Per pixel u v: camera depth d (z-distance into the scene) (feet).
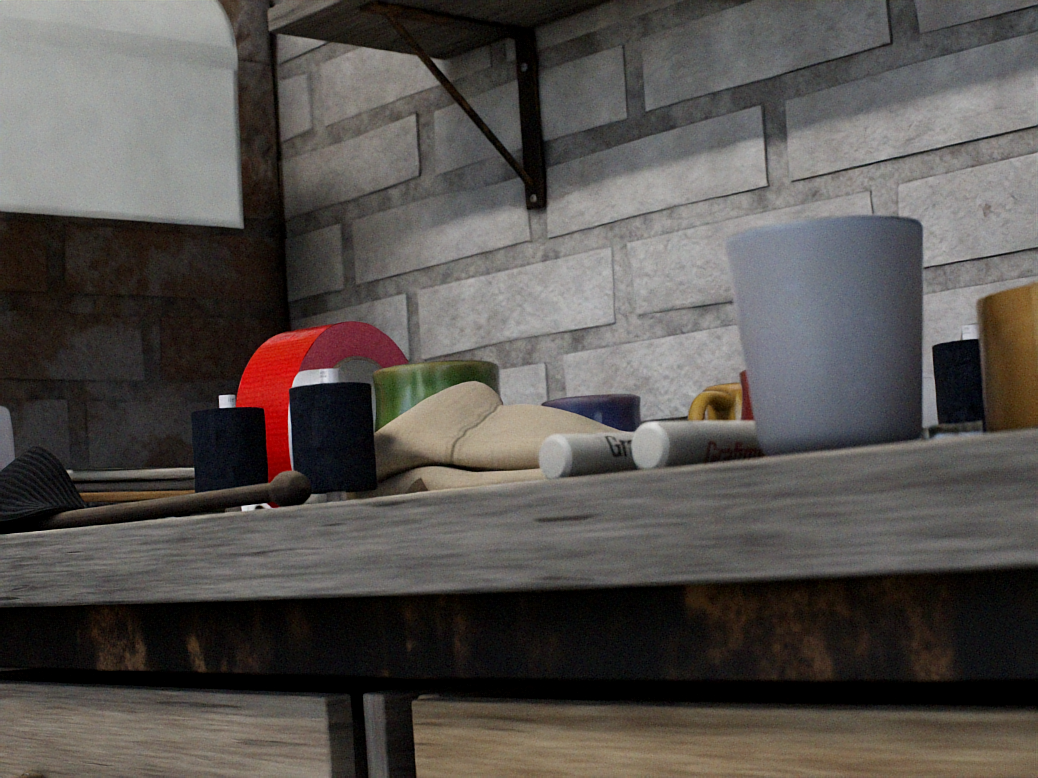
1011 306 2.034
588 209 5.635
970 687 3.321
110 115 5.423
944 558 1.765
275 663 2.836
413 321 6.277
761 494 1.936
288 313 6.811
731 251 2.098
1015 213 4.520
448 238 6.123
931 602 1.947
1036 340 1.986
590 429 3.005
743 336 2.100
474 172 6.043
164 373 6.420
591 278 5.627
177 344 6.465
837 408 2.012
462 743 2.434
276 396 3.727
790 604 2.090
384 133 6.377
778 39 5.079
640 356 5.474
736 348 5.196
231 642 2.926
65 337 6.162
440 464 2.972
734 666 2.151
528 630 2.413
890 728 1.925
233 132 5.722
